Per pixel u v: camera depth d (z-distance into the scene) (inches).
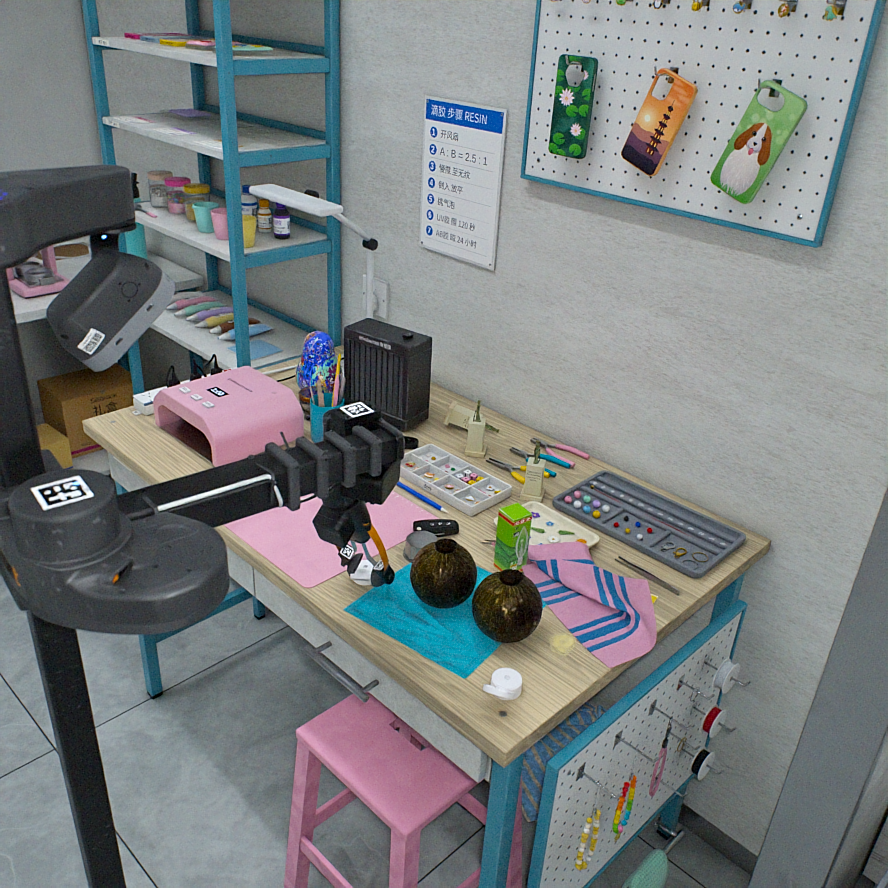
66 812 71.22
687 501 62.31
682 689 54.09
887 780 56.06
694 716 58.18
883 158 46.57
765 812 66.31
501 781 44.76
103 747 77.32
